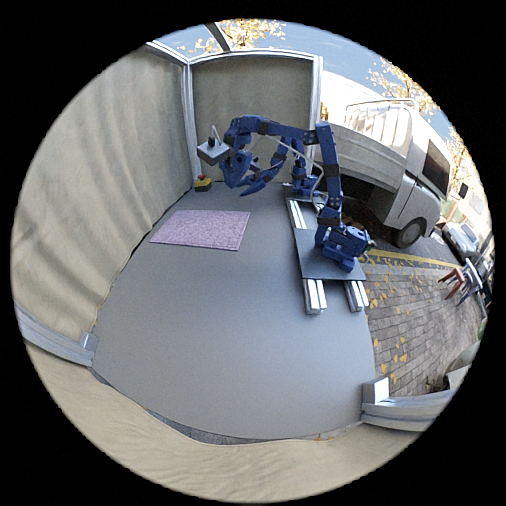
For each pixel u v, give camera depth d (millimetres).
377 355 663
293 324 232
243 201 535
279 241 375
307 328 225
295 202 474
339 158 826
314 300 230
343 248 264
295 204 463
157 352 186
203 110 409
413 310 831
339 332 214
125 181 266
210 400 144
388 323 815
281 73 243
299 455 53
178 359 184
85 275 181
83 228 166
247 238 382
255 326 231
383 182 855
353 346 192
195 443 80
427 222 958
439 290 894
